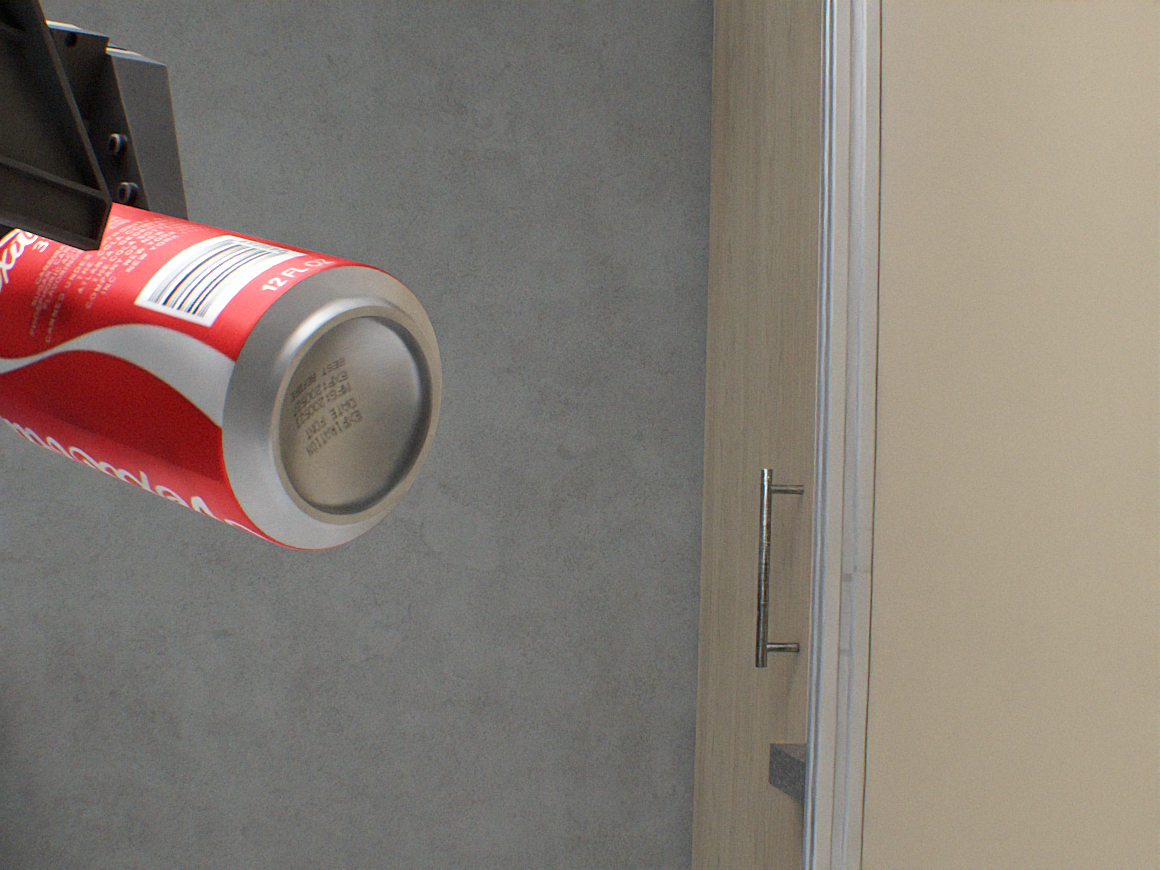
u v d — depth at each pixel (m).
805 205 2.133
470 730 2.626
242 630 2.593
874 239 1.230
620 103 2.680
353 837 2.602
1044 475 0.936
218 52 2.614
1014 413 0.981
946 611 1.076
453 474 2.635
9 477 2.561
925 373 1.130
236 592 2.594
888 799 1.167
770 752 2.021
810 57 2.125
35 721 2.554
